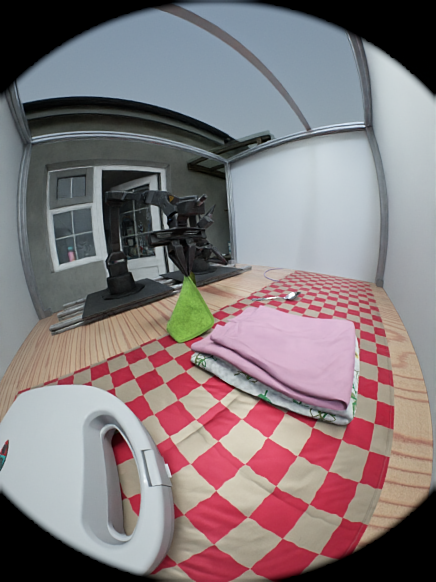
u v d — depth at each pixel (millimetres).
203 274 831
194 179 1711
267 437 126
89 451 60
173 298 610
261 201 1000
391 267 409
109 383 205
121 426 96
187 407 177
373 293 471
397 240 334
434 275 115
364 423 96
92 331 374
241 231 1224
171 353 294
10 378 121
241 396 191
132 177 2212
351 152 432
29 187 509
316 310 410
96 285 1240
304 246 883
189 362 268
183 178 1606
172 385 216
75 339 326
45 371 189
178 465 98
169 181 1528
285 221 924
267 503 51
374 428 82
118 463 85
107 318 458
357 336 261
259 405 172
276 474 80
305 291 570
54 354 250
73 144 638
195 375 237
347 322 240
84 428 77
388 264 453
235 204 1176
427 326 124
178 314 356
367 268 614
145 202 373
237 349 224
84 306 484
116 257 568
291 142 652
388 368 153
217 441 128
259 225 1083
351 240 646
